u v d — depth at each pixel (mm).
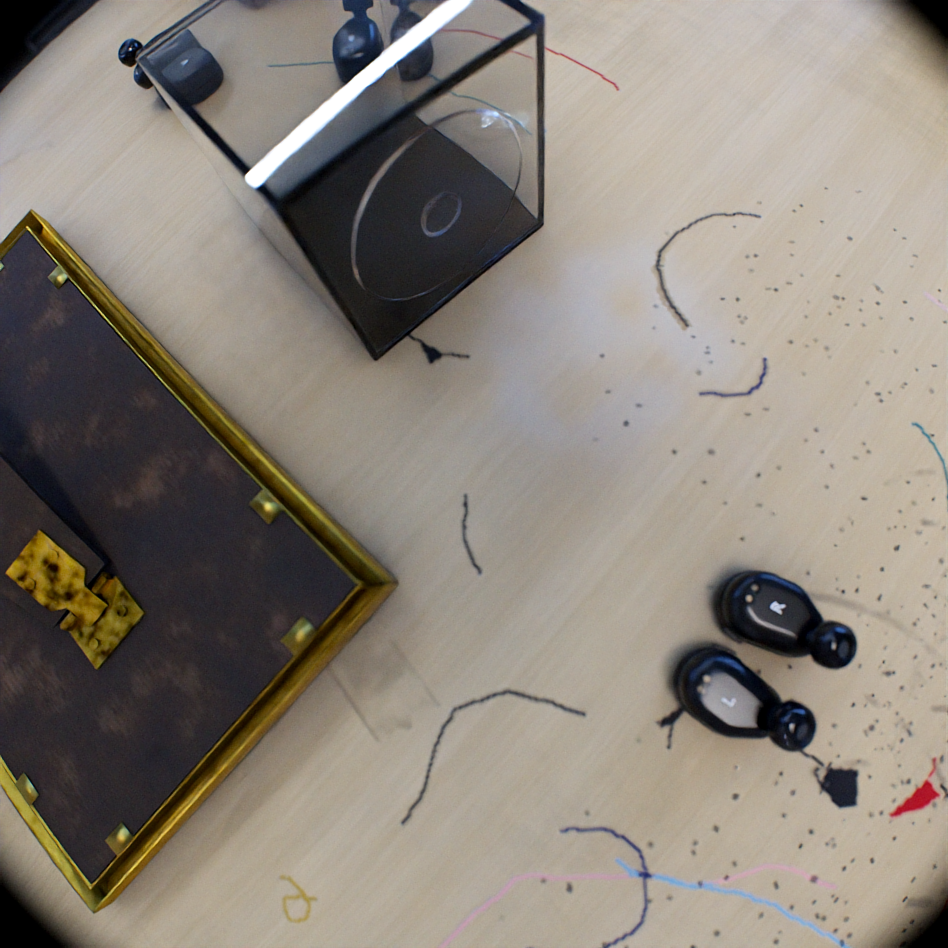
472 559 165
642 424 170
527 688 155
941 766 139
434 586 164
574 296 182
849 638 130
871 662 148
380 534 170
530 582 162
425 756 154
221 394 186
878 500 158
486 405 176
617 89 201
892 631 149
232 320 192
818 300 174
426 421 177
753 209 184
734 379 171
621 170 192
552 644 158
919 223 177
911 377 165
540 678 156
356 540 170
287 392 184
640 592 159
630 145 194
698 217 185
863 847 136
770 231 181
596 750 150
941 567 152
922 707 143
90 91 233
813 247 179
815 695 147
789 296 175
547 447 171
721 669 139
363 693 159
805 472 162
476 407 176
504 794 149
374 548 169
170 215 207
